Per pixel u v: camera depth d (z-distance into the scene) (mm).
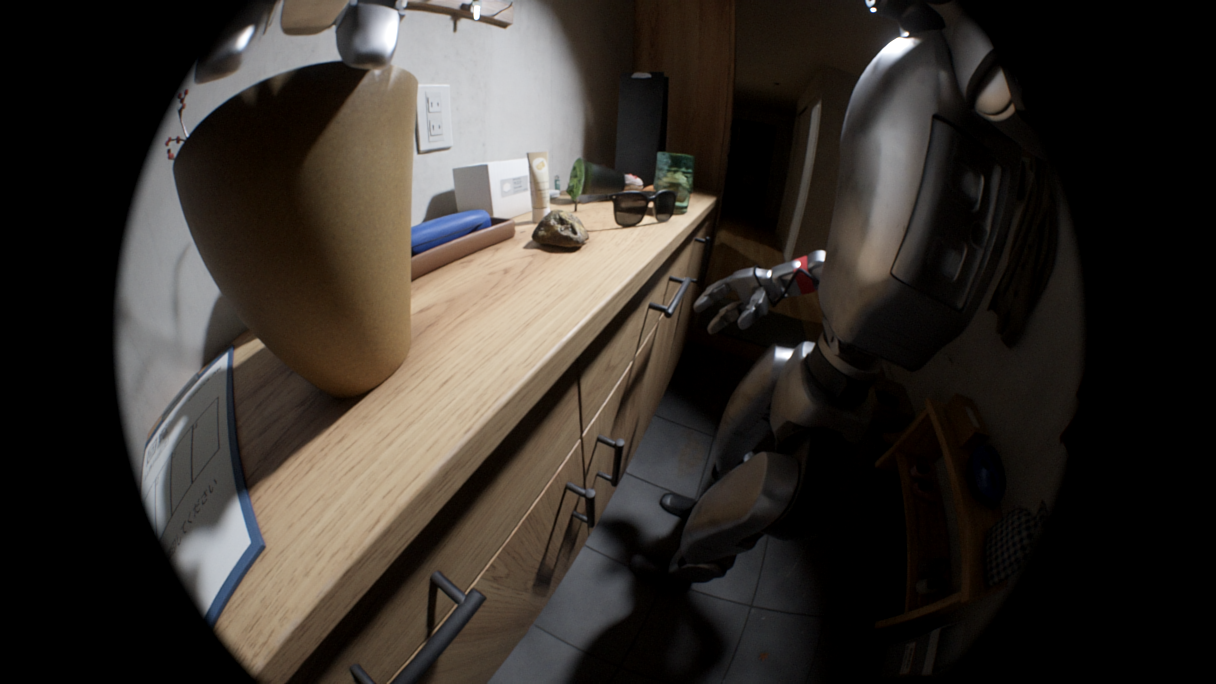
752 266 2627
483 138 448
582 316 197
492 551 186
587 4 462
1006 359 299
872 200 132
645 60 758
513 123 493
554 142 630
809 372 267
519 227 395
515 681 350
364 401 124
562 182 722
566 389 232
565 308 205
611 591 605
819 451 232
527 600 314
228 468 54
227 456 59
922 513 463
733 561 389
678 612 540
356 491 82
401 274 125
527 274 254
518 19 348
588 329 201
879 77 81
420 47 241
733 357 1465
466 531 149
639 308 362
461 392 136
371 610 73
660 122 631
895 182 104
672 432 1083
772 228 4339
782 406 284
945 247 93
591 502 296
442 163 396
